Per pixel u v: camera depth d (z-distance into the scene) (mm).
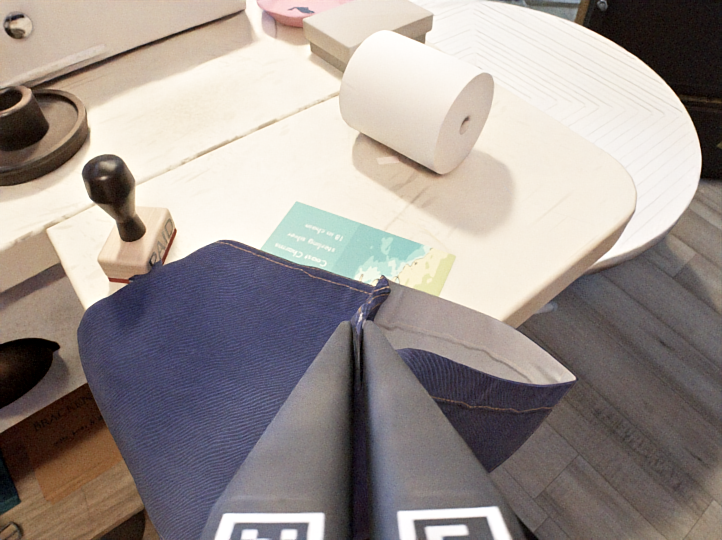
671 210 848
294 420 99
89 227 328
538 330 1536
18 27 379
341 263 311
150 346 262
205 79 434
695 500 1218
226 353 259
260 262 293
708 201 1892
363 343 156
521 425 247
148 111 406
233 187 351
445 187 353
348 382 124
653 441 1319
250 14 508
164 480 233
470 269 310
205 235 324
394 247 319
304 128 392
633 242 802
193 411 241
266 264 293
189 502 222
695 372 1445
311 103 413
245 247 297
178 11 459
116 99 416
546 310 1487
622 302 1600
